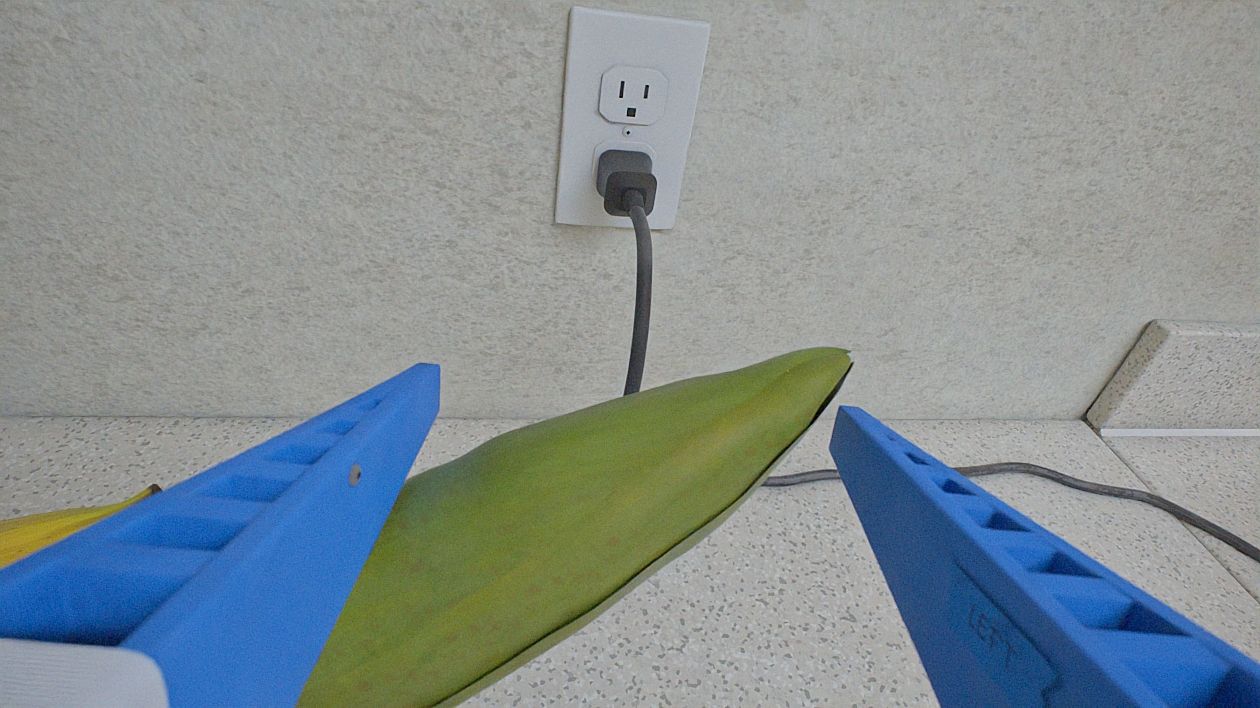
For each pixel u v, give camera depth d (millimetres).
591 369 462
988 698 71
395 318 417
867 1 343
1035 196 428
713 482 106
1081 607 68
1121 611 69
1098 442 537
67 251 363
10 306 377
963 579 77
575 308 431
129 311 389
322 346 422
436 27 323
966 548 78
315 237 378
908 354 495
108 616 57
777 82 362
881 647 366
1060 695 60
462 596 95
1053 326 498
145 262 373
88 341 397
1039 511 466
